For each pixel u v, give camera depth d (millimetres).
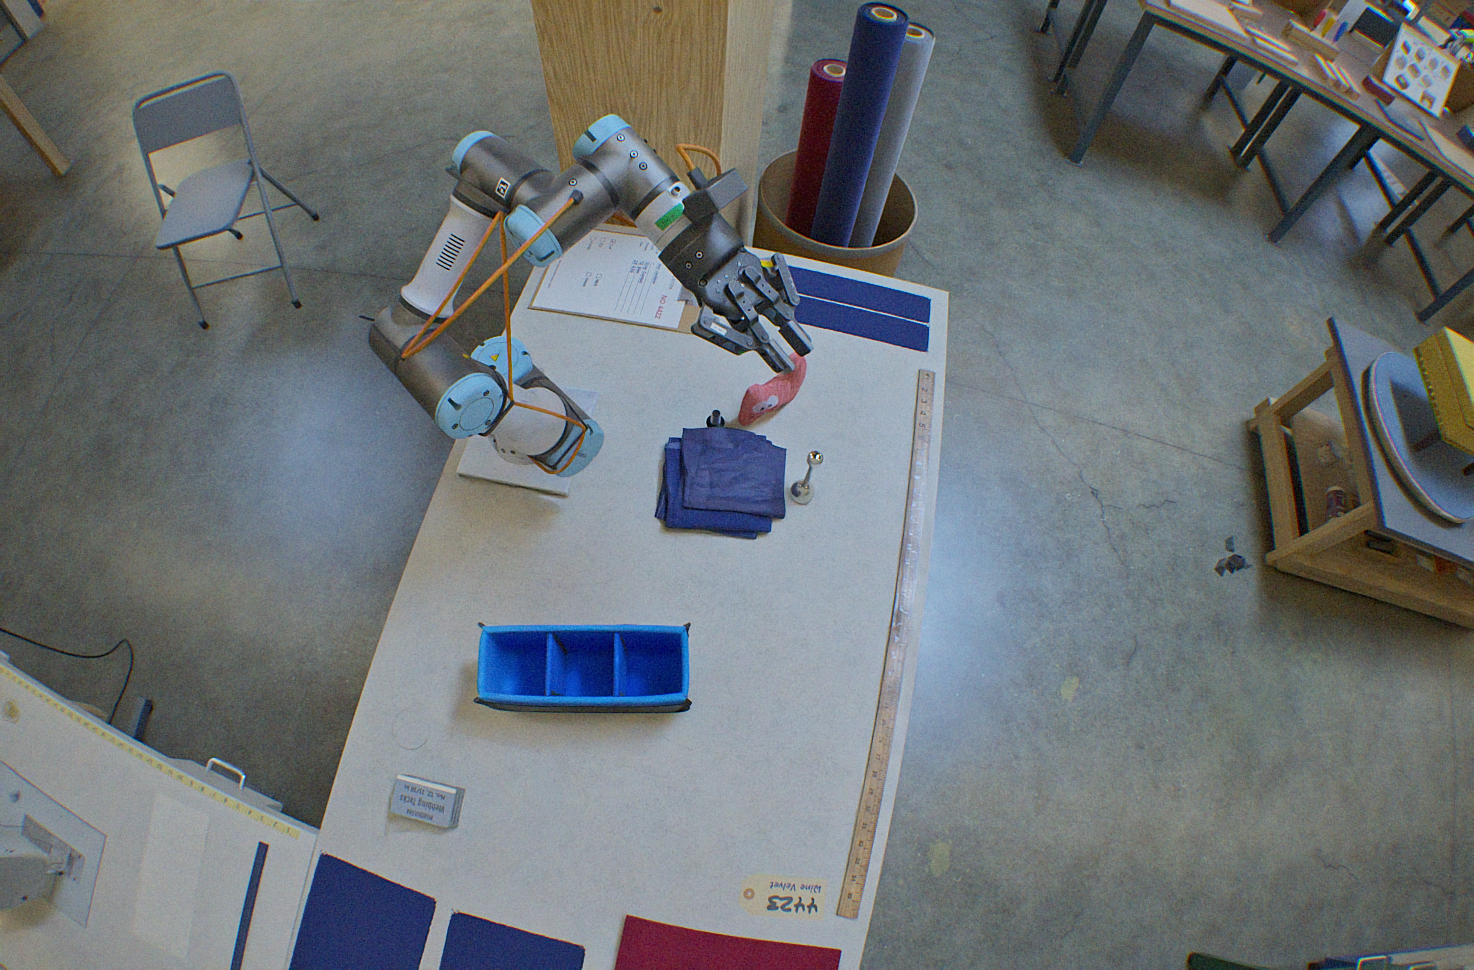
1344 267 2418
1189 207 2467
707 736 914
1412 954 1030
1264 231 2455
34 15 3638
